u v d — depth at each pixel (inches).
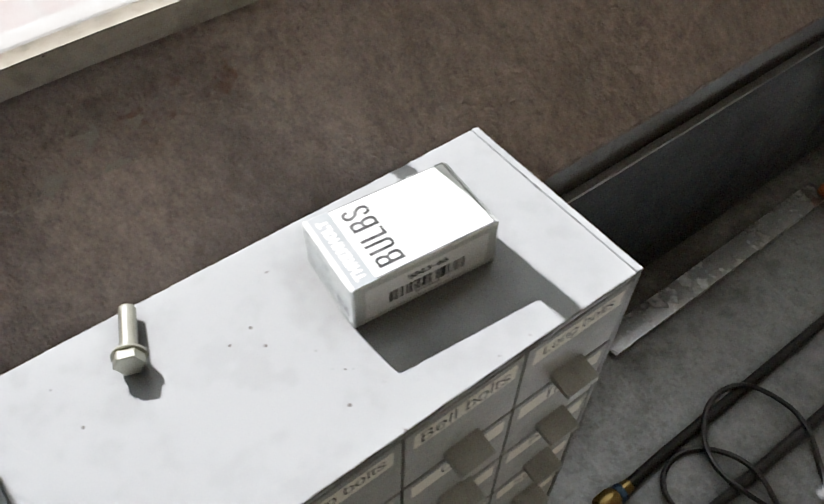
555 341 18.16
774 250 41.42
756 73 34.54
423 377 16.76
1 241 20.85
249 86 23.92
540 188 20.40
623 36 30.10
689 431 34.19
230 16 23.83
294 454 15.61
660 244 39.46
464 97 27.02
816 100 40.47
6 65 20.56
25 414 16.03
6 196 20.97
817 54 36.05
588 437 34.43
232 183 23.51
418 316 17.76
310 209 24.46
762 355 37.27
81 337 17.24
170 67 22.99
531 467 24.03
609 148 30.04
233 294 18.05
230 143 23.57
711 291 39.63
